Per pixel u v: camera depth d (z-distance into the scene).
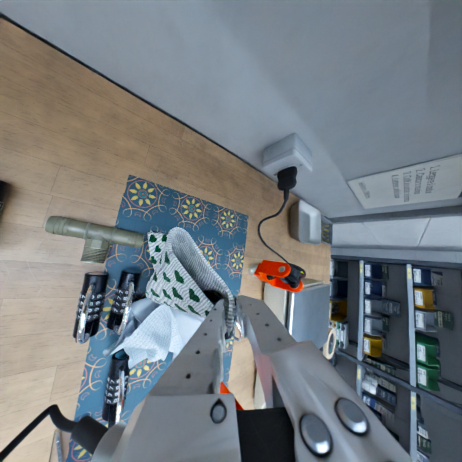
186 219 0.266
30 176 0.151
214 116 0.250
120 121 0.208
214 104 0.227
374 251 1.669
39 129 0.156
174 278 0.110
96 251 0.165
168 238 0.114
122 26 0.144
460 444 0.977
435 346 1.089
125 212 0.208
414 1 0.105
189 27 0.142
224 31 0.142
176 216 0.255
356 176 0.355
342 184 0.401
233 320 0.093
